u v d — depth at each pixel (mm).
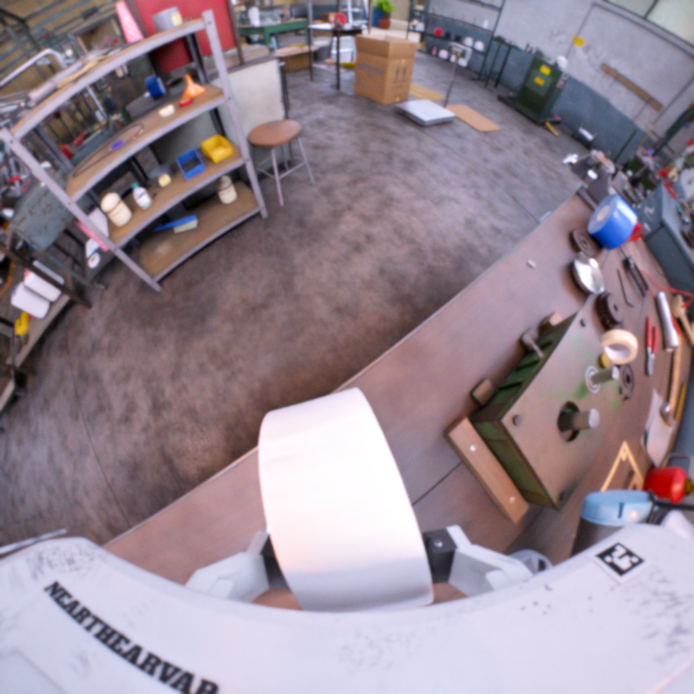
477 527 265
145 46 313
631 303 369
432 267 1362
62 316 1292
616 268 396
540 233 405
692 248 321
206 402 1150
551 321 326
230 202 1357
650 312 366
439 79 2426
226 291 1316
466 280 1343
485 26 1618
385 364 330
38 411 1072
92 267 1181
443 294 1315
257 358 1214
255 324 1262
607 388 230
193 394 1159
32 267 747
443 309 353
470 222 1473
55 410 1088
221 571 57
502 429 230
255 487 284
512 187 1625
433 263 1370
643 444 274
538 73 1518
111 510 942
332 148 1683
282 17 3734
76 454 1019
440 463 293
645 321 357
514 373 309
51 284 925
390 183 1558
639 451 273
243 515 273
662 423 277
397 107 1853
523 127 2081
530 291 364
